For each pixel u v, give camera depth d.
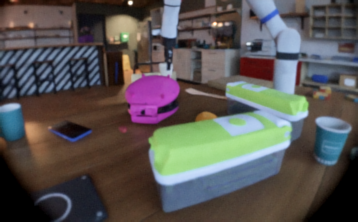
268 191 0.289
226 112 0.669
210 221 0.240
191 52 4.222
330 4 2.200
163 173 0.231
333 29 2.429
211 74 3.787
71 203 0.253
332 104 0.702
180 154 0.237
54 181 0.308
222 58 3.510
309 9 2.670
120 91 3.781
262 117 0.326
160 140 0.255
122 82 4.456
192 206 0.269
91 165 0.369
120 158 0.398
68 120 0.599
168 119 0.614
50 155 0.391
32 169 0.331
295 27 2.893
